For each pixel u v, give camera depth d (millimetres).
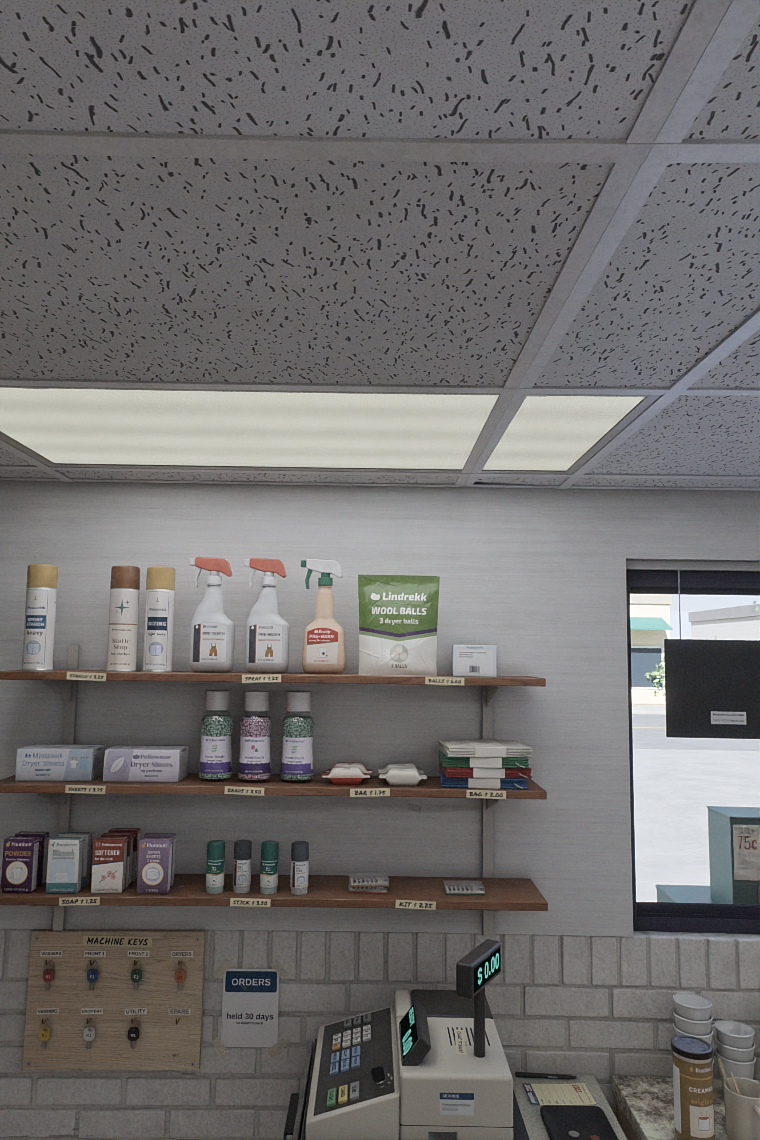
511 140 669
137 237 834
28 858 1780
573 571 2020
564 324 1030
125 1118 1903
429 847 1958
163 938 1924
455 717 1987
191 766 1976
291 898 1753
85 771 1822
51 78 610
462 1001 1775
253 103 632
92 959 1920
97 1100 1907
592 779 1973
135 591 1881
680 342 1094
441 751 1868
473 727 1984
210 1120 1905
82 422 1526
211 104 634
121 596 1863
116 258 878
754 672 2026
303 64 590
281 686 1994
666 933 1968
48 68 600
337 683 1795
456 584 2017
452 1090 1467
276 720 1986
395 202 764
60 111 647
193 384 1278
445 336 1081
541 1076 1884
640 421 1446
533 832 1961
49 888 1773
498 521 2032
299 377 1251
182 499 2037
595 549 2025
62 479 2014
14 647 2003
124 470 1901
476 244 839
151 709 1989
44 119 657
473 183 732
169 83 612
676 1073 1663
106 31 564
